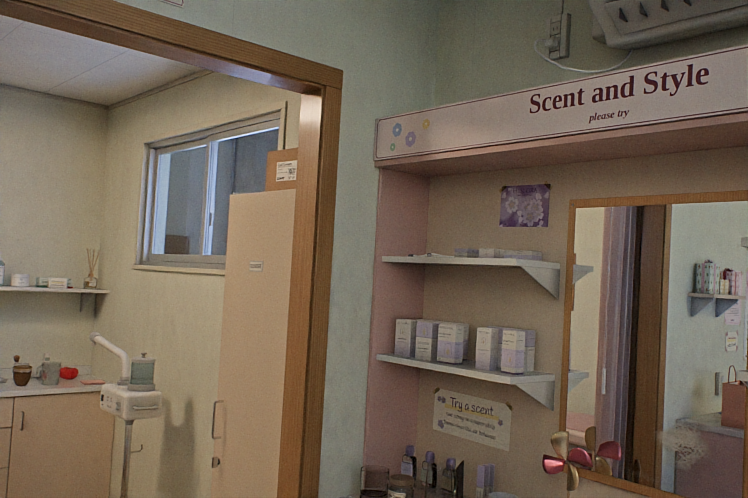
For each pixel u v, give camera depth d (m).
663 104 1.494
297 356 2.064
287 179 2.393
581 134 1.647
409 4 2.288
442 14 2.366
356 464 2.162
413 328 2.152
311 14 2.035
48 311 4.335
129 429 3.354
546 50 2.013
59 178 4.369
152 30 1.714
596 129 1.609
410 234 2.276
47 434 3.922
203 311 3.459
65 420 3.983
